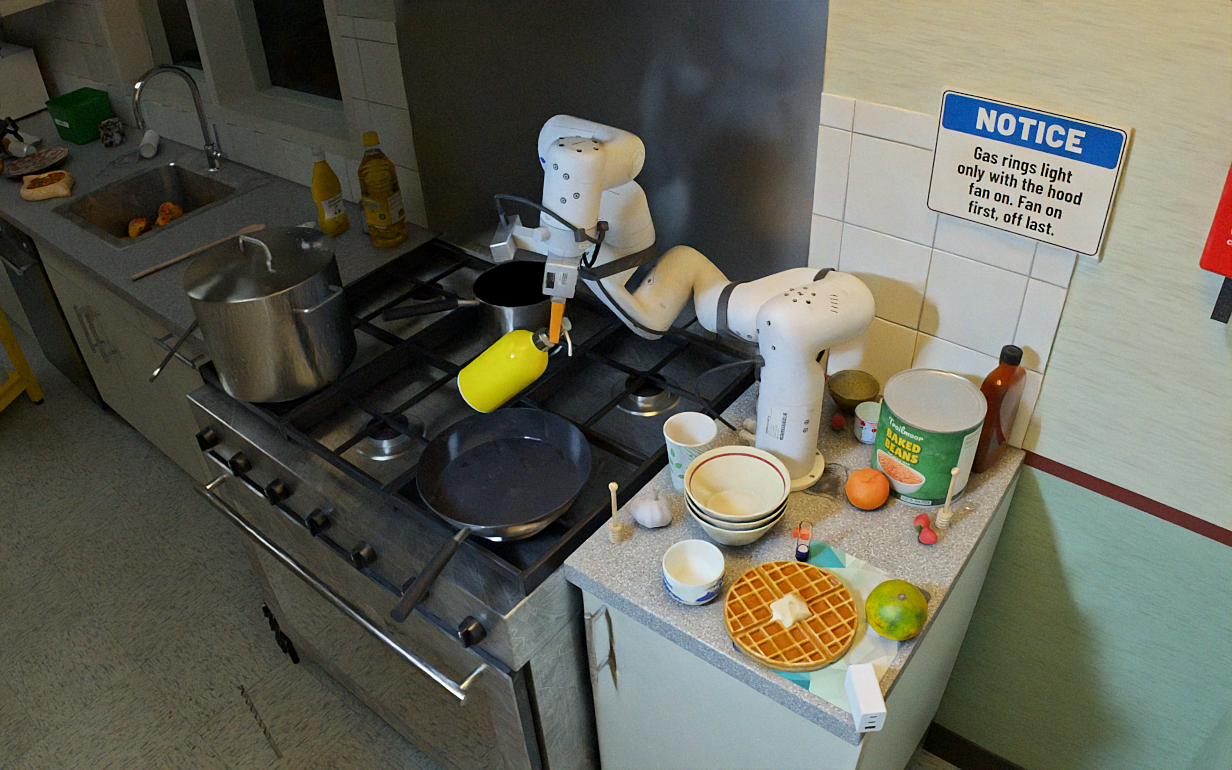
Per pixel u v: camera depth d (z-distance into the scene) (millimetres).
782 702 1068
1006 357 1234
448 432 1400
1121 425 1244
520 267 1750
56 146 2919
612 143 1096
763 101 1365
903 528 1253
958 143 1180
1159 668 1400
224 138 2575
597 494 1391
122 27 2800
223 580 2423
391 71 1905
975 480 1325
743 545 1245
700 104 1444
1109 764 1580
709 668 1193
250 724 2036
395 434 1497
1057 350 1256
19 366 3050
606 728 1516
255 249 1538
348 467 1407
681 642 1146
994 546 1486
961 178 1204
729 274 1595
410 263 2016
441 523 1295
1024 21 1052
